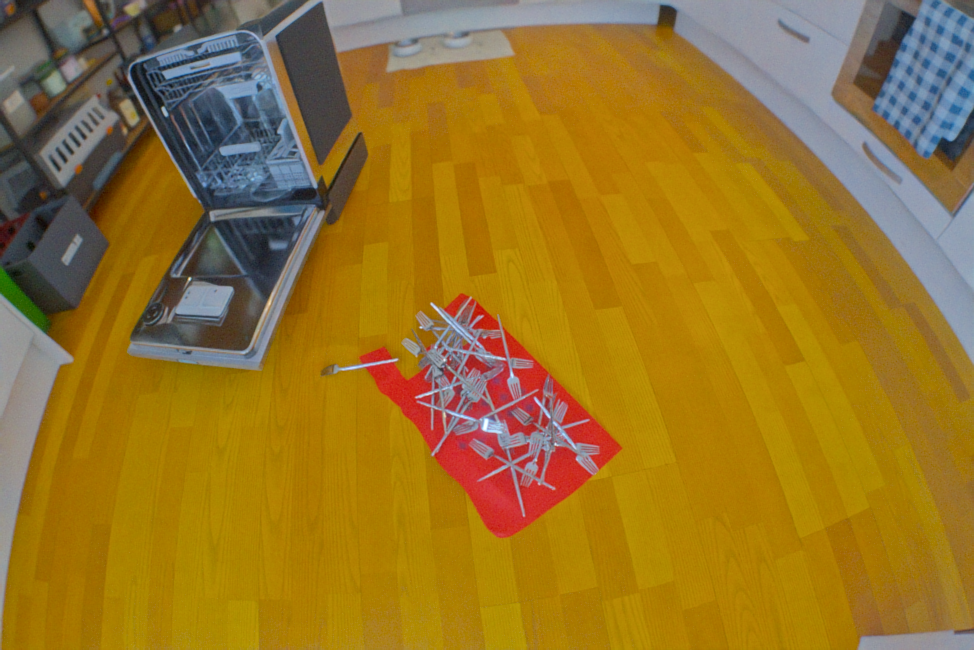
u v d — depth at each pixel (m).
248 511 0.736
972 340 0.798
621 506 0.722
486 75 1.709
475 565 0.678
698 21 1.757
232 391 0.891
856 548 0.614
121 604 0.606
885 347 0.860
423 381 0.870
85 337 1.007
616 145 1.353
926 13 0.613
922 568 0.557
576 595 0.639
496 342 0.918
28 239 1.025
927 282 0.947
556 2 2.005
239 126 1.215
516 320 0.966
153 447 0.811
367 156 1.345
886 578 0.566
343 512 0.737
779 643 0.544
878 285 0.974
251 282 0.919
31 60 1.119
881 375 0.818
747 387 0.836
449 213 1.184
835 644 0.520
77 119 1.188
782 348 0.884
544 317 0.967
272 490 0.761
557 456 0.779
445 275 1.053
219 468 0.786
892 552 0.592
